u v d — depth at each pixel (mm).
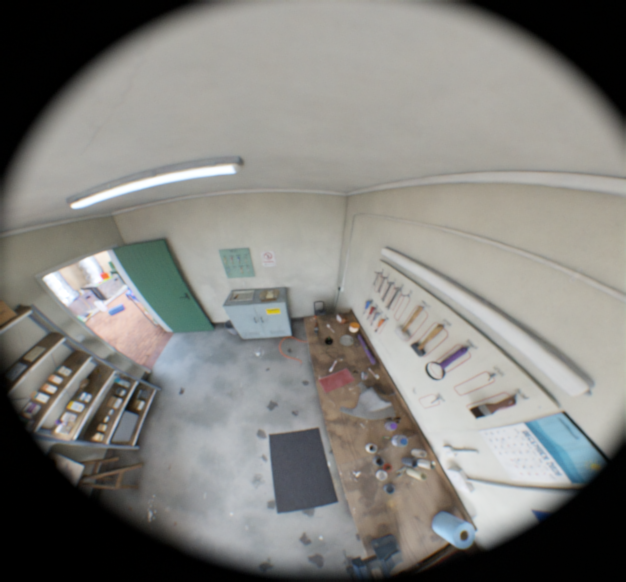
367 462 460
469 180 368
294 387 1574
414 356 760
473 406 346
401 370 866
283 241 1822
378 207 1080
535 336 223
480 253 426
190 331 2073
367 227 1305
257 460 696
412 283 793
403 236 865
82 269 1515
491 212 350
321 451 869
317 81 108
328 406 836
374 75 87
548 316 203
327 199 1626
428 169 459
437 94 95
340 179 928
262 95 130
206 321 2082
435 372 591
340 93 136
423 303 714
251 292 2019
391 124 219
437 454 407
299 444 923
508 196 275
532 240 241
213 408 1096
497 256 363
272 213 1573
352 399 893
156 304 1555
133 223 1021
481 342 395
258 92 121
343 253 2032
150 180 339
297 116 213
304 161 562
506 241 323
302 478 593
